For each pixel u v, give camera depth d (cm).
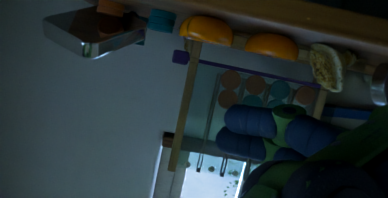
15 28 64.5
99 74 66.9
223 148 14.2
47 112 68.2
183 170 96.0
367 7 53.0
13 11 63.9
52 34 33.8
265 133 12.3
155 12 33.7
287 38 31.3
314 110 46.4
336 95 58.0
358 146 6.0
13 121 68.3
